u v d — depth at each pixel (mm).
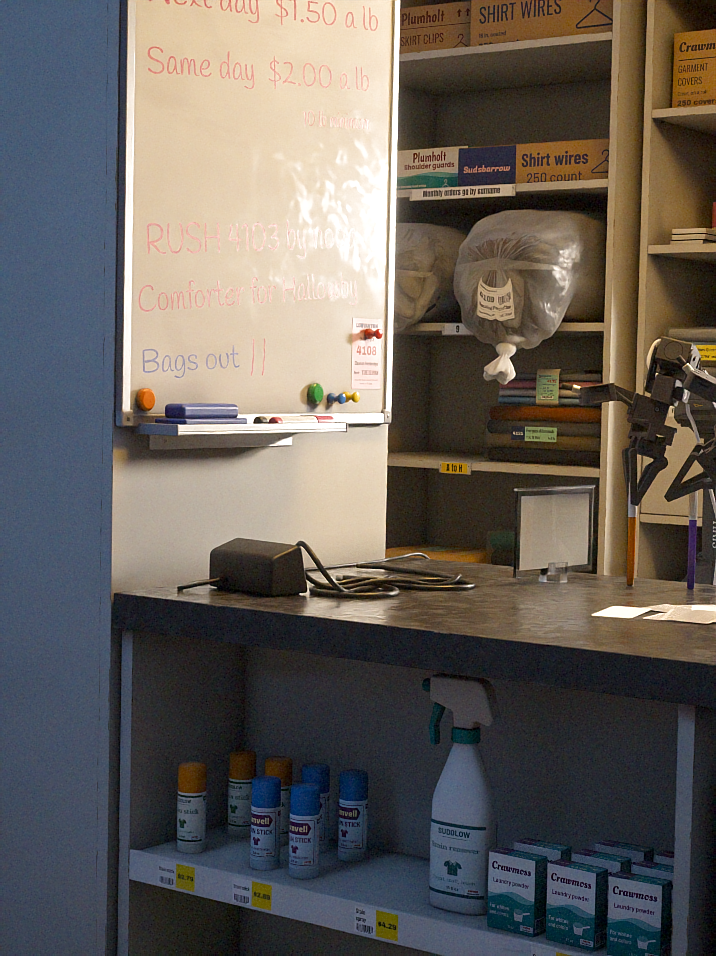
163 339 2323
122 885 2305
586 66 4429
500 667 1942
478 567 2674
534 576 2567
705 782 1856
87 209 2283
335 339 2625
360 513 2714
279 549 2280
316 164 2568
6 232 2371
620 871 1941
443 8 4576
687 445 4052
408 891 2149
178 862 2246
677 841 1843
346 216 2632
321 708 2392
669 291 4194
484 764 2072
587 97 4654
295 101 2521
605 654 1867
